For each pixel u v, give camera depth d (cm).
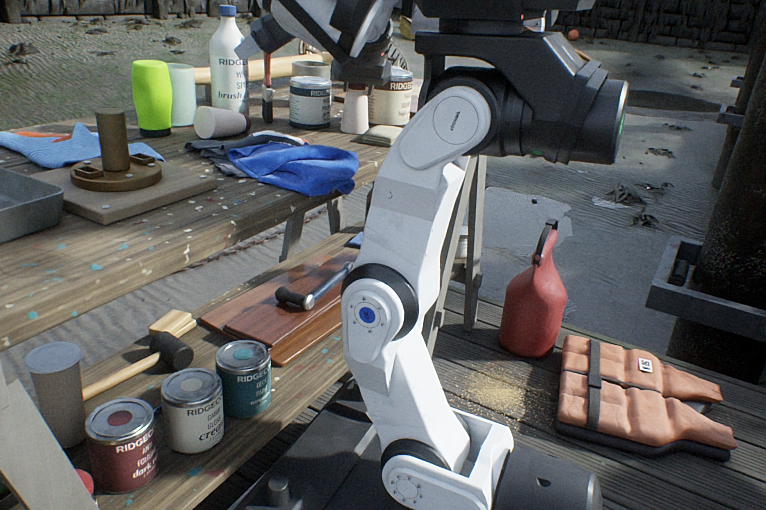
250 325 147.8
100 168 87.4
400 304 97.0
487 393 181.1
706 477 156.5
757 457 165.0
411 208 92.6
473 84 81.0
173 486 106.7
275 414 125.8
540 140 81.5
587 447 163.4
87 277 65.2
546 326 193.0
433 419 111.0
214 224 80.8
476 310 211.3
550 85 77.2
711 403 179.7
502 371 192.1
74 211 79.8
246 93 130.4
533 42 76.2
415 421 109.0
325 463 125.0
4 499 97.6
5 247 70.1
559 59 75.7
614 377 180.2
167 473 109.3
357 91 127.6
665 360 205.3
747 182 252.1
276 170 101.6
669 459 161.5
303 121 130.2
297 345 146.6
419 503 109.1
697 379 183.8
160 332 139.1
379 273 98.3
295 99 129.1
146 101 112.6
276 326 148.3
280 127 130.8
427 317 174.5
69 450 112.4
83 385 129.3
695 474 157.2
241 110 130.6
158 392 129.2
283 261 190.3
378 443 134.5
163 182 88.8
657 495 149.7
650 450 159.9
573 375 179.0
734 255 261.6
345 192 102.5
